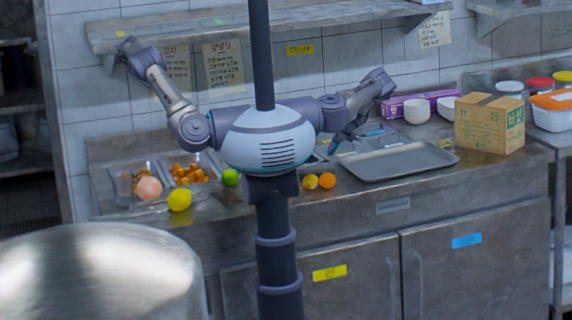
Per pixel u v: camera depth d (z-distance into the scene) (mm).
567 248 3199
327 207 2615
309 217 2641
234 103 3214
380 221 2737
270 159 2118
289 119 2173
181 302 336
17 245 355
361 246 2672
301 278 2299
